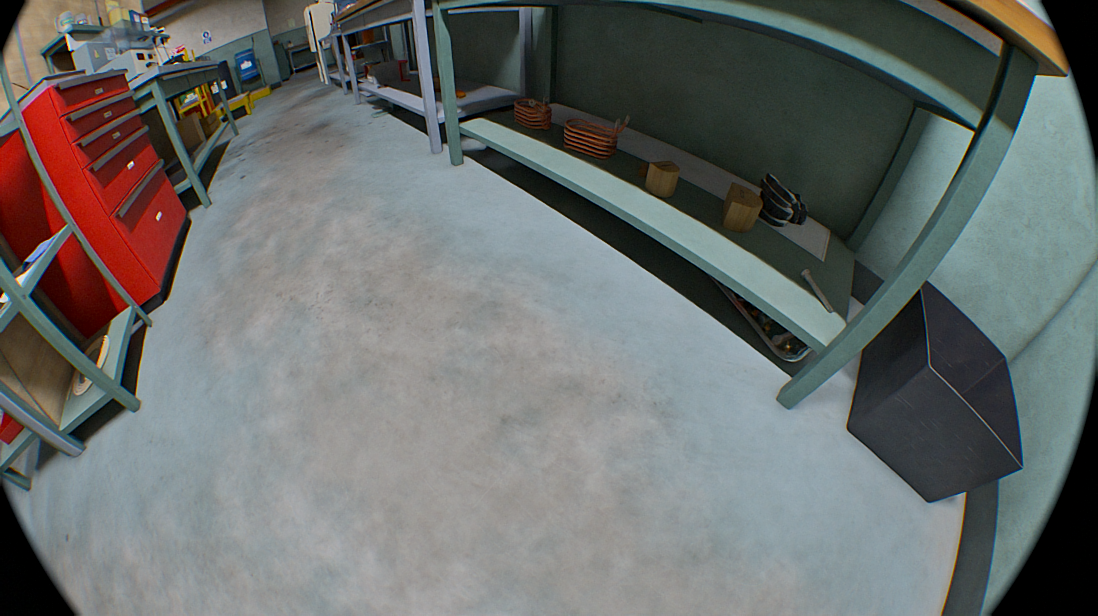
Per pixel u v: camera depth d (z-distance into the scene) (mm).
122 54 498
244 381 599
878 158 581
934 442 278
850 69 535
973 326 330
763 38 702
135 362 552
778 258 682
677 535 417
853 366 618
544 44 1426
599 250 968
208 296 798
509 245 982
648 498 475
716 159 1072
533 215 1098
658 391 636
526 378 666
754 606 284
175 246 972
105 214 454
